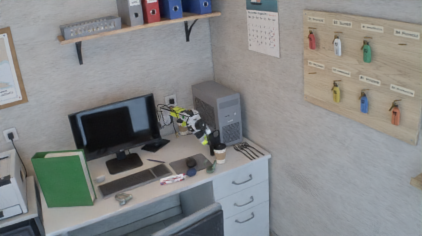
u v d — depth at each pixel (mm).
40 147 2199
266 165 2268
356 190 1637
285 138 2068
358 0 1334
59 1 1986
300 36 1712
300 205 2104
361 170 1576
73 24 2016
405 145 1317
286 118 2007
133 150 2445
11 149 2105
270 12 1859
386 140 1401
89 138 2079
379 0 1244
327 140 1741
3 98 1983
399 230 1438
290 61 1837
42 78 2078
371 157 1501
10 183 1712
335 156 1716
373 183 1525
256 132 2348
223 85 2427
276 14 1820
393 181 1415
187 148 2404
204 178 2041
